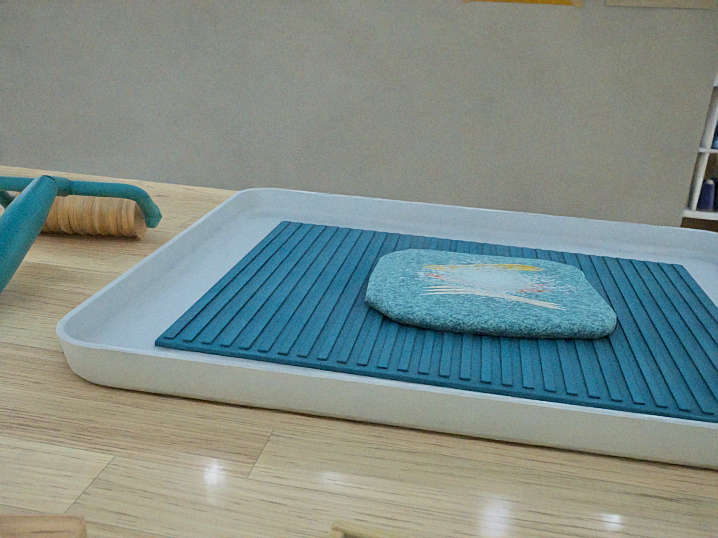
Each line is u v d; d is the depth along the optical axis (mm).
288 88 2021
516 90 1905
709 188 3784
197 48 2031
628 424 306
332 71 1981
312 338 397
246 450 307
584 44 1833
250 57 2011
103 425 319
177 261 498
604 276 531
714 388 370
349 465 302
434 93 1949
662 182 1916
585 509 284
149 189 734
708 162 4081
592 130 1904
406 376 366
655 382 372
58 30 2092
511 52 1873
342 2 1911
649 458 314
